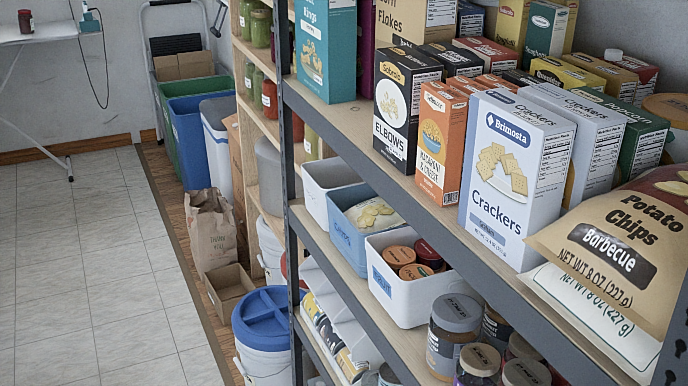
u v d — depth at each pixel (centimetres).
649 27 112.5
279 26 154.7
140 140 441.5
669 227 69.6
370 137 126.4
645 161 85.6
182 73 409.5
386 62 109.8
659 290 66.5
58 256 320.6
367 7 135.9
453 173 100.0
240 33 248.9
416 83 104.0
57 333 270.4
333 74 139.1
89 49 401.6
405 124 107.9
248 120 266.8
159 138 435.6
